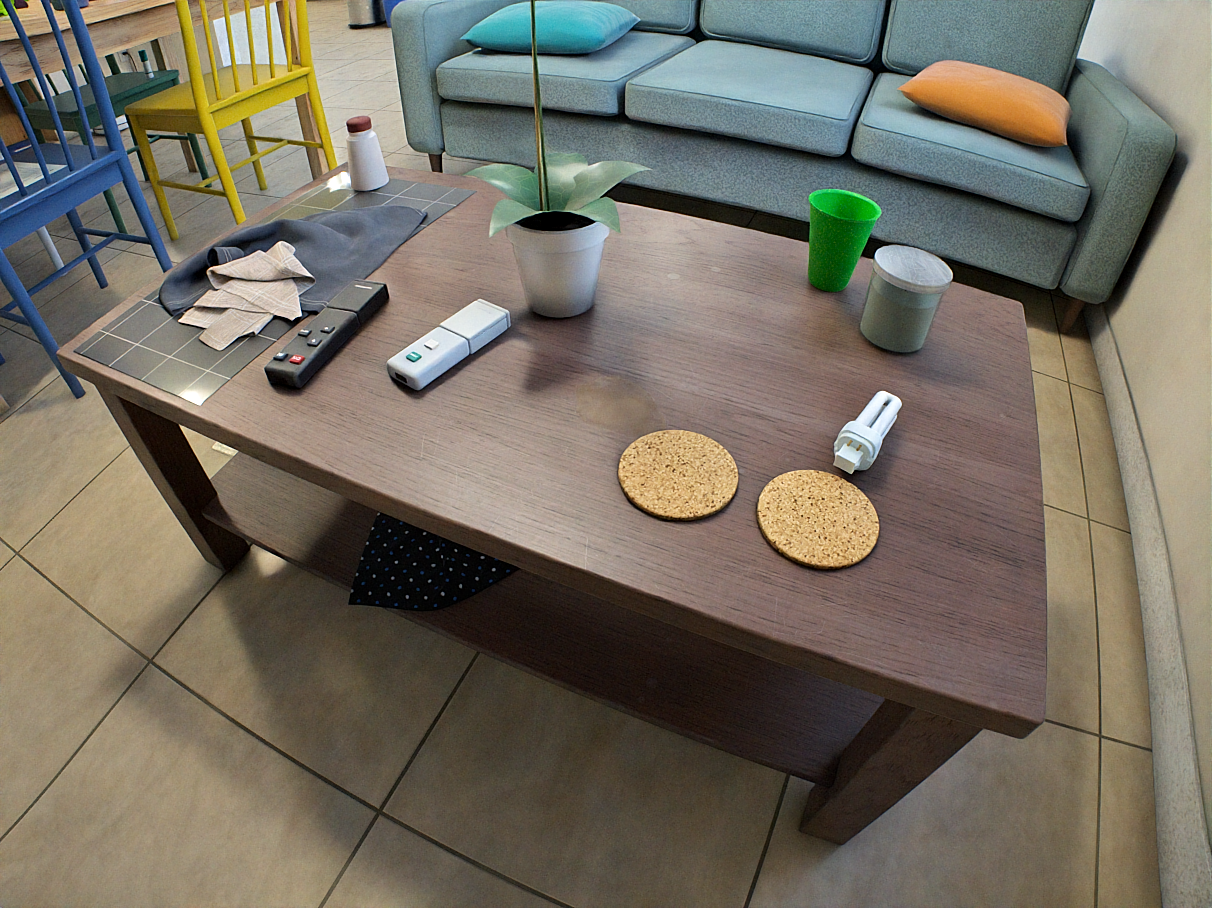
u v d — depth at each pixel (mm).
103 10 1156
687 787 793
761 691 742
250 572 1000
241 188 2116
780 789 790
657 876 715
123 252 1813
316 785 772
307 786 770
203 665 878
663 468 551
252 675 874
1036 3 1425
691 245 839
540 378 640
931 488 549
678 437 577
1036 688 415
